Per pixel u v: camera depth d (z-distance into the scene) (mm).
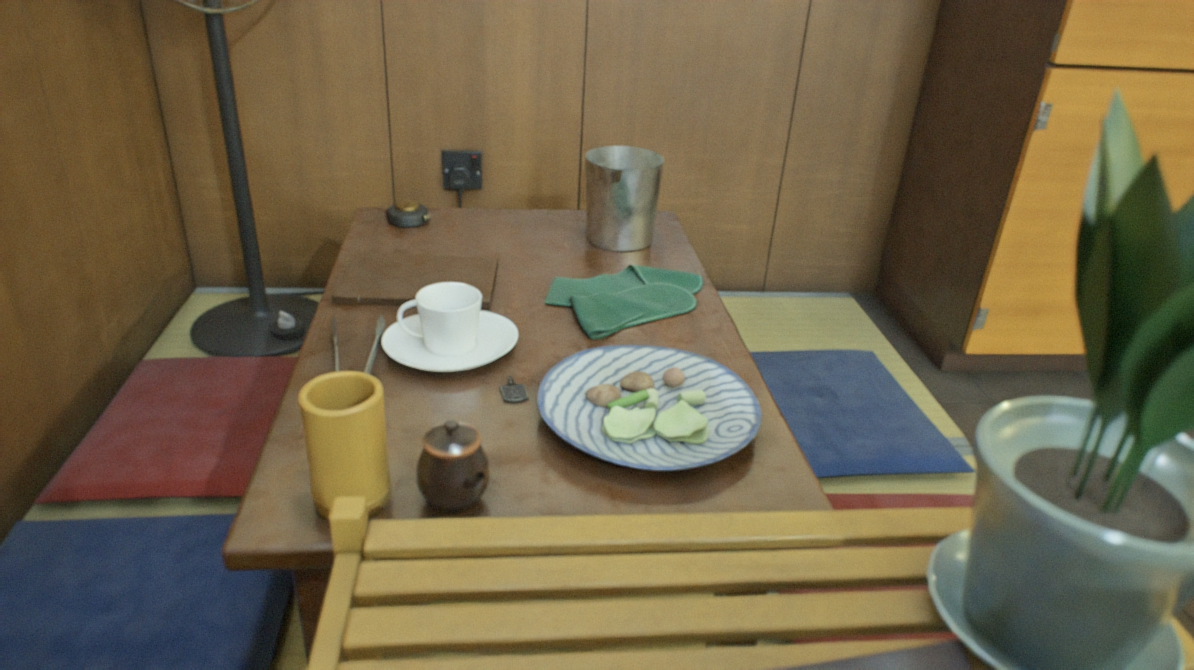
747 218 1996
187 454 1327
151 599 1062
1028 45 1491
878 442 1462
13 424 1230
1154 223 420
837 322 1966
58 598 1058
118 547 1140
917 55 1846
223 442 1357
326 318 1160
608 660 539
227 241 1901
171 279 1807
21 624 1020
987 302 1641
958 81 1722
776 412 1015
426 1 1698
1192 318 419
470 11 1715
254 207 1869
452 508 811
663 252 1431
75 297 1405
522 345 1124
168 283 1791
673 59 1800
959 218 1717
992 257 1603
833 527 663
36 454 1290
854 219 2023
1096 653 513
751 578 610
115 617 1038
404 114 1802
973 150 1666
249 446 1352
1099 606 488
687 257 1418
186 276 1892
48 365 1323
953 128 1741
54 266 1340
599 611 574
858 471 1419
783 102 1868
